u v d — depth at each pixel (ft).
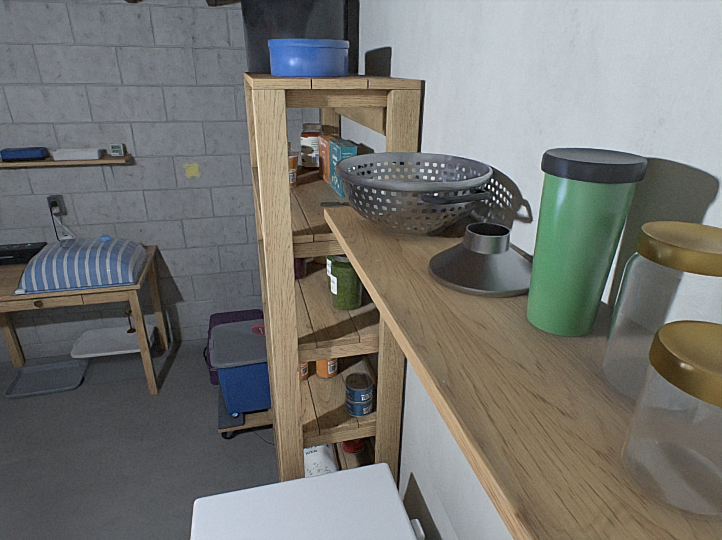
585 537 0.858
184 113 8.886
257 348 7.769
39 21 7.783
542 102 1.978
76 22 7.917
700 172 1.321
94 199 9.100
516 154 2.200
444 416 1.212
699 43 1.291
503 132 2.292
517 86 2.144
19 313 9.620
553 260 1.421
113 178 9.022
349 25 5.074
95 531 6.397
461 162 2.640
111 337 9.458
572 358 1.389
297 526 3.472
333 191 4.763
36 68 8.034
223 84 8.863
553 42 1.877
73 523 6.504
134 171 9.078
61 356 10.188
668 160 1.417
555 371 1.328
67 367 9.796
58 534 6.350
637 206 1.545
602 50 1.632
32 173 8.656
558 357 1.393
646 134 1.486
